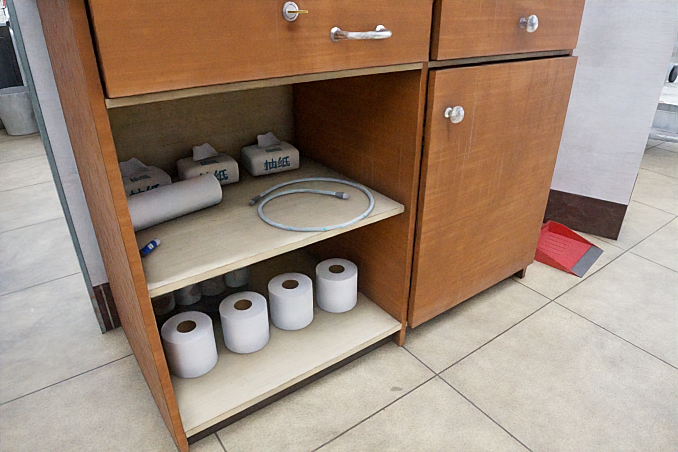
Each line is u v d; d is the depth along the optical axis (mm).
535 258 1545
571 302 1337
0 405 978
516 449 900
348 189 1077
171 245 839
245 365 1004
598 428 940
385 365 1113
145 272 758
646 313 1286
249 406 923
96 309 1166
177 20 552
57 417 957
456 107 882
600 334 1208
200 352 948
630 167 1550
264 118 1233
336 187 1088
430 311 1159
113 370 1086
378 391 1039
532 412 982
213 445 908
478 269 1222
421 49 806
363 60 741
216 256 805
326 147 1191
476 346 1172
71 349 1147
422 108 889
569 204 1715
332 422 963
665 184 2185
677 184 2187
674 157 2565
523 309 1308
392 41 761
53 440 905
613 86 1481
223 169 1077
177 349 928
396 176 994
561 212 1744
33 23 862
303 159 1266
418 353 1150
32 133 2957
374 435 934
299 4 639
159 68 562
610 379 1063
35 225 1765
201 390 938
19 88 3012
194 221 927
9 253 1571
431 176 956
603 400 1007
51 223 1781
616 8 1388
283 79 690
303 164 1230
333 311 1170
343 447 908
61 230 1728
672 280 1436
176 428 829
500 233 1219
